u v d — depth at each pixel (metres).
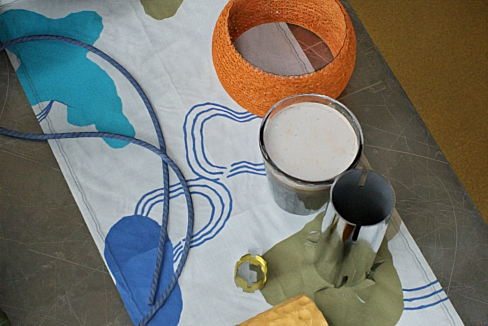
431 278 1.074
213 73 1.159
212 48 1.124
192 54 1.168
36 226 1.079
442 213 1.105
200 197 1.099
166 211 1.085
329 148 1.038
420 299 1.064
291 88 1.082
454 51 2.268
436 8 2.311
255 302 1.056
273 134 1.041
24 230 1.077
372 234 0.967
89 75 1.151
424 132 1.143
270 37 1.181
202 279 1.062
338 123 1.049
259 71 1.162
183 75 1.156
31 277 1.057
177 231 1.081
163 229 1.076
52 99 1.137
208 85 1.153
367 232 0.960
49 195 1.094
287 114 1.050
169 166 1.111
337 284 1.056
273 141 1.038
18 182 1.098
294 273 1.069
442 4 2.316
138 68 1.157
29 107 1.134
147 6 1.190
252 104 1.107
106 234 1.078
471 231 1.098
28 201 1.090
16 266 1.061
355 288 1.061
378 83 1.165
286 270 1.070
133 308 1.047
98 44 1.168
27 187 1.096
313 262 1.072
